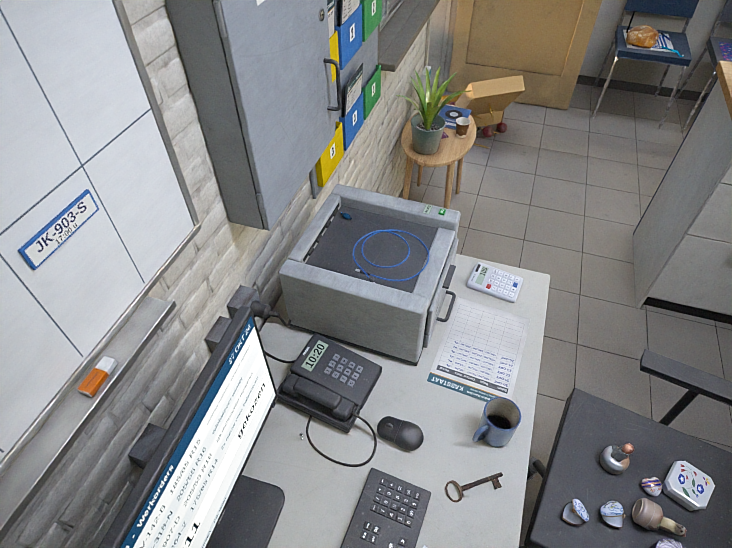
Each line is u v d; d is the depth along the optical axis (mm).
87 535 870
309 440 1137
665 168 3050
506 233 2671
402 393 1221
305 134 1124
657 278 2139
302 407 1161
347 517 1030
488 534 1005
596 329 2241
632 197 2866
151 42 743
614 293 2382
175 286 956
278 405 1203
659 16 3303
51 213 627
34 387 664
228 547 981
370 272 1224
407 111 2581
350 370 1217
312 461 1110
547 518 1222
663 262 2106
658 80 3587
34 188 595
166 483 698
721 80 1894
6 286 590
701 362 2119
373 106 1835
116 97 683
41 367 668
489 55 3425
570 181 2974
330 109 1211
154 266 851
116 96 683
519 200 2856
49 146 601
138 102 725
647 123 3398
